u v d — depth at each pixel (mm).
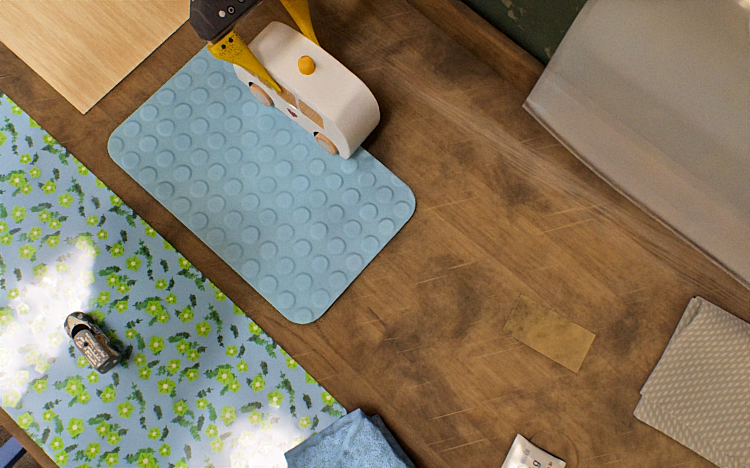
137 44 729
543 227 673
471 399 631
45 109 713
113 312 656
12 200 687
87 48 729
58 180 691
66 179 692
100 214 682
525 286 658
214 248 667
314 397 633
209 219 675
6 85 720
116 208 683
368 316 652
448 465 617
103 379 640
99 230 677
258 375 639
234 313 654
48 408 635
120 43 730
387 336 647
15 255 672
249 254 665
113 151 695
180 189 684
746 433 615
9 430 632
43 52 728
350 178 684
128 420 630
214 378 639
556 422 625
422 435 624
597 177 686
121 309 657
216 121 702
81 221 680
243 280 663
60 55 727
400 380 636
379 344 645
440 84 715
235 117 703
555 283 658
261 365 641
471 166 691
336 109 608
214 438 625
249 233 671
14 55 729
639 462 616
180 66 724
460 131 701
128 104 713
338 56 725
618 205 678
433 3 696
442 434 624
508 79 708
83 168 694
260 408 631
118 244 673
